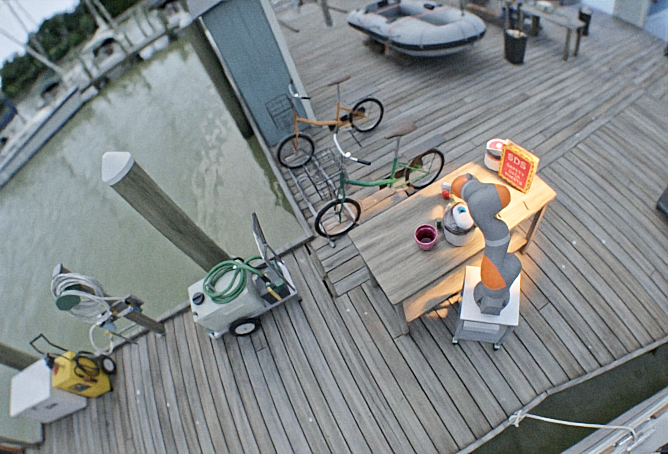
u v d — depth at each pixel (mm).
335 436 2133
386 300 2705
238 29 3090
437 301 2337
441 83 4340
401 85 4538
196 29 4259
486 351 2215
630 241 2279
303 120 3522
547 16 3885
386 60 5126
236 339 2841
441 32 3778
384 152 3767
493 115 3683
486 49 4673
